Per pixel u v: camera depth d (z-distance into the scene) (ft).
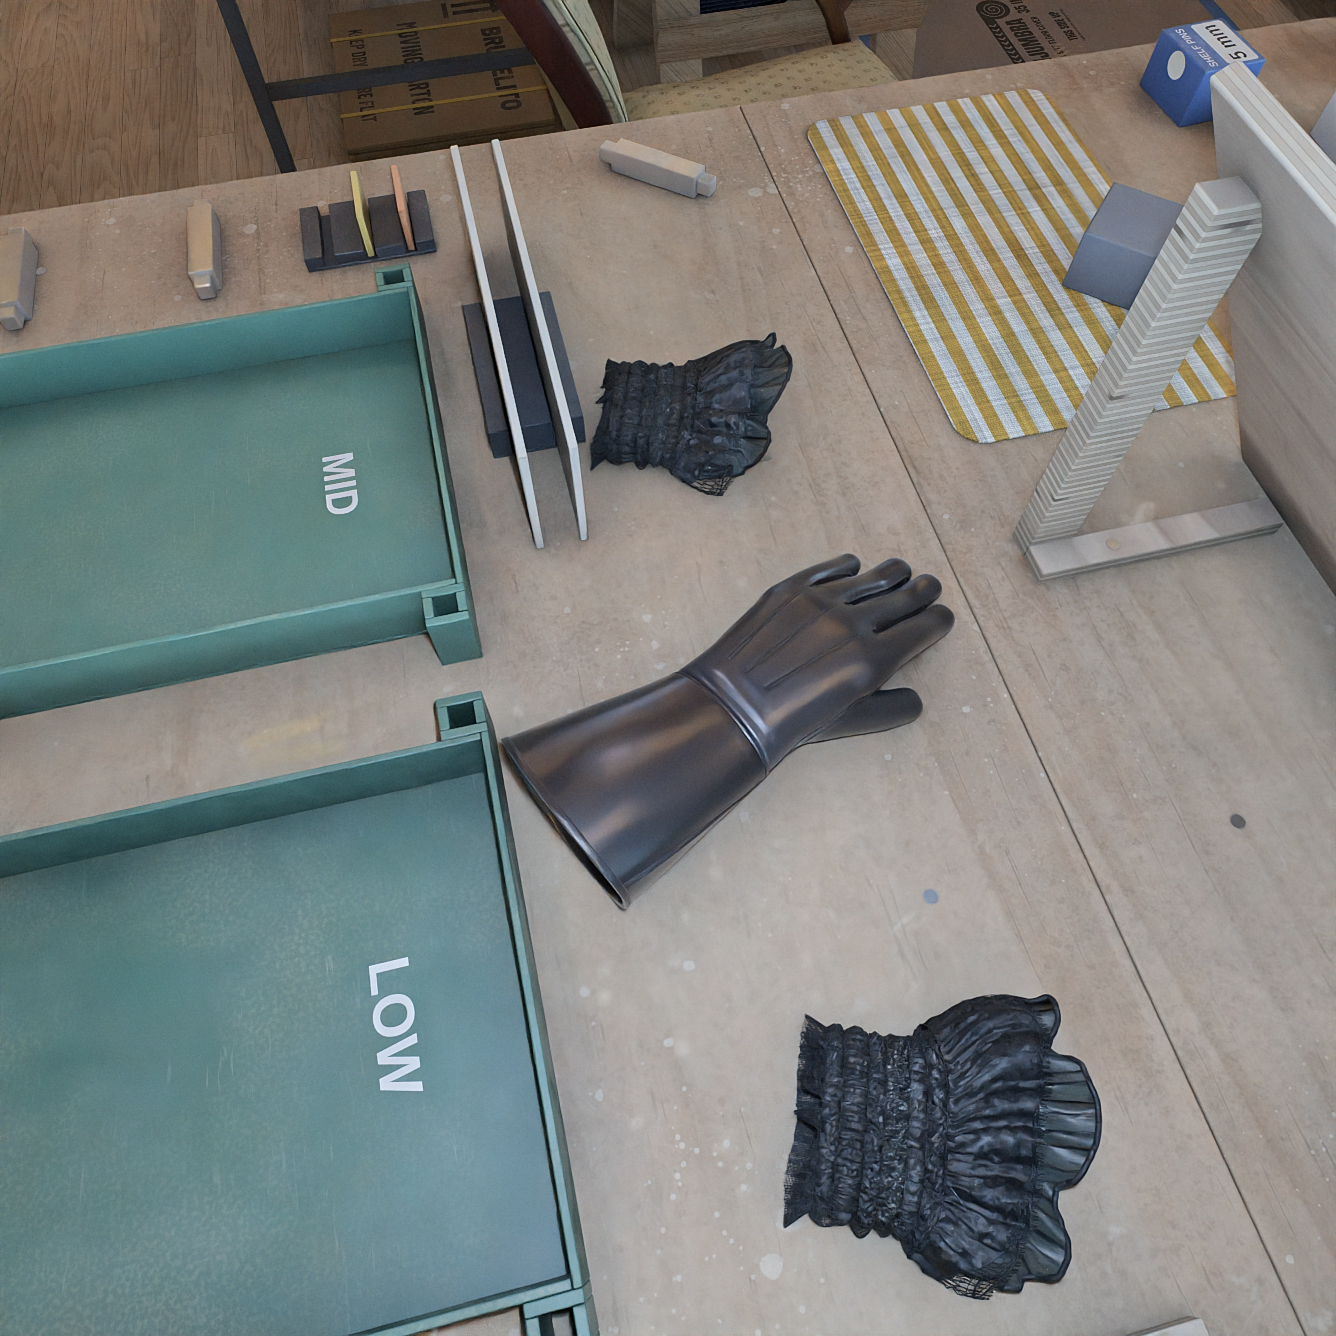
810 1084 1.439
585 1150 1.464
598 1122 1.482
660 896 1.647
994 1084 1.419
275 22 7.933
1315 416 1.503
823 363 2.235
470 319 2.191
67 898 1.623
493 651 1.876
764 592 1.773
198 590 1.929
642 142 2.627
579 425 2.074
